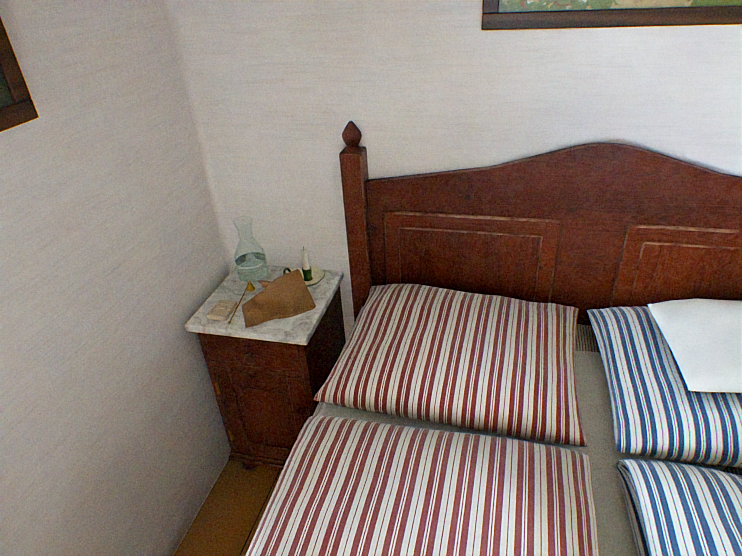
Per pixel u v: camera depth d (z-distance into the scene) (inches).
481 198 62.64
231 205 74.15
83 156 50.91
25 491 47.59
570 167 58.31
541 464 41.43
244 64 63.12
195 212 70.02
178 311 68.12
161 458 67.15
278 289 68.01
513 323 57.82
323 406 56.69
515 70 56.44
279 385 69.41
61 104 47.95
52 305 48.80
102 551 57.99
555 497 38.20
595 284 64.96
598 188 58.78
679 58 52.34
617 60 53.70
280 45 60.94
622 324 57.81
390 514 38.12
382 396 52.26
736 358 46.75
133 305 59.63
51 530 50.85
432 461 41.93
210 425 78.31
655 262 61.15
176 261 66.82
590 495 40.49
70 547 53.39
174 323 67.49
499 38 55.20
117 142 55.14
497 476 39.83
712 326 49.81
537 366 52.17
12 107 42.39
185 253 68.57
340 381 54.00
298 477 42.38
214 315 66.61
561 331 57.89
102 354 55.54
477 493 38.64
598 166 57.55
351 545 36.36
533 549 34.35
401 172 65.56
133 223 58.52
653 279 62.29
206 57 63.78
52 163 47.53
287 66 62.02
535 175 59.69
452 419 50.76
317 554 36.13
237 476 81.79
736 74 51.91
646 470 41.75
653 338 54.55
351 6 56.97
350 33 58.44
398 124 62.49
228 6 60.03
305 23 59.01
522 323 57.80
